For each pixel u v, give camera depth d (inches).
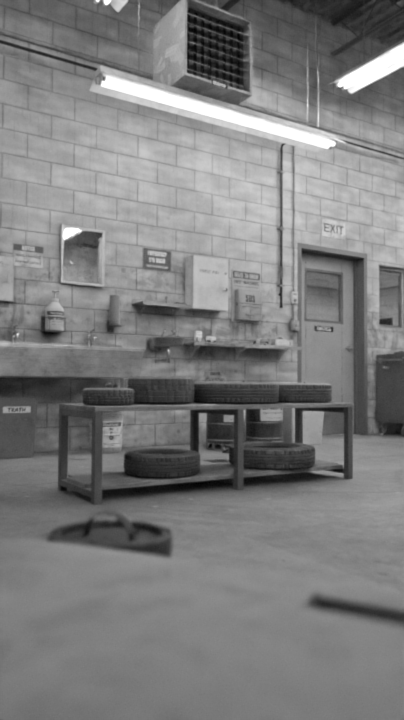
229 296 249.91
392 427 297.74
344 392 290.08
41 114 211.17
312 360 280.22
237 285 251.77
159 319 232.88
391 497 127.43
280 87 266.93
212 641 23.22
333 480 149.86
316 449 222.69
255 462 143.02
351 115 289.01
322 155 278.67
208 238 245.41
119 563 34.06
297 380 267.43
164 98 200.83
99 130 222.24
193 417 150.47
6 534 94.04
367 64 242.92
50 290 211.14
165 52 208.08
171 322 235.54
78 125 218.10
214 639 23.40
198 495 128.32
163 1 237.58
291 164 269.14
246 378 253.26
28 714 18.18
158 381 130.91
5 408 187.74
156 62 213.31
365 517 107.85
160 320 233.09
